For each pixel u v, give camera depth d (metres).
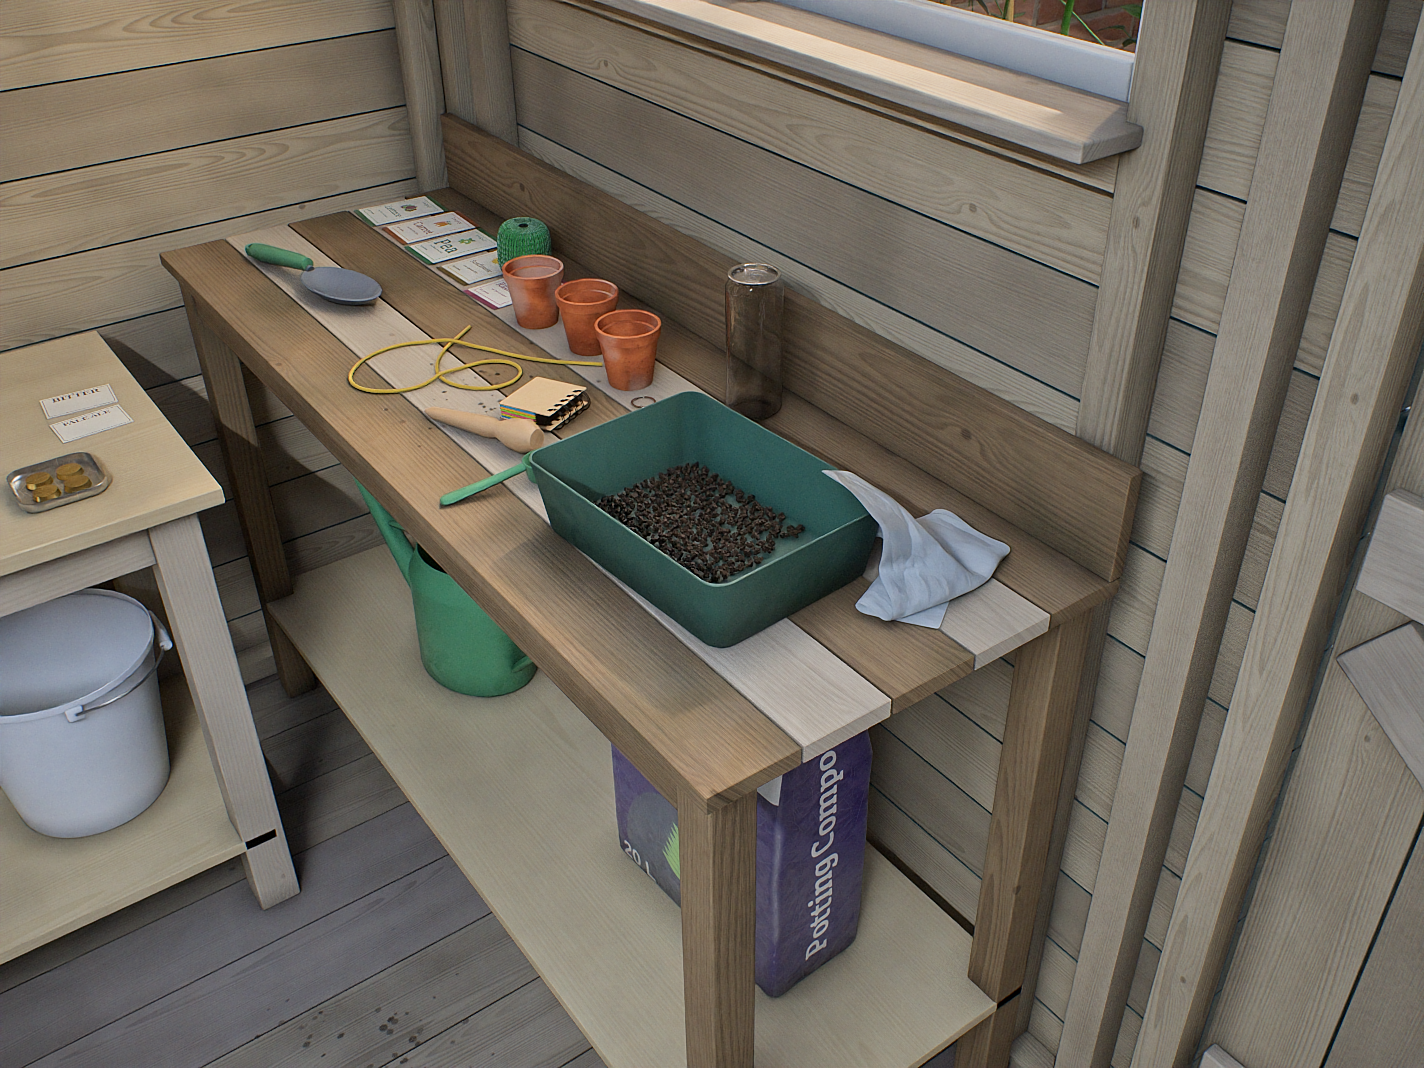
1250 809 1.252
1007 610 1.236
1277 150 1.001
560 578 1.283
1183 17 1.028
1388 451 1.065
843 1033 1.575
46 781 1.844
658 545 1.323
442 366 1.659
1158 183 1.098
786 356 1.579
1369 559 1.086
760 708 1.127
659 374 1.638
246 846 1.931
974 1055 1.691
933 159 1.367
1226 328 1.092
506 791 1.910
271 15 1.983
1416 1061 1.253
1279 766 1.245
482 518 1.372
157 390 2.139
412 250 1.968
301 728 2.345
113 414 1.766
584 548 1.302
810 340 1.529
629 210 1.772
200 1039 1.824
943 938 1.689
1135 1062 1.529
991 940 1.569
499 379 1.629
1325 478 1.064
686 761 1.073
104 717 1.827
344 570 2.367
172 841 1.926
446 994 1.882
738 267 1.480
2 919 1.810
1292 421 1.127
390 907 2.012
